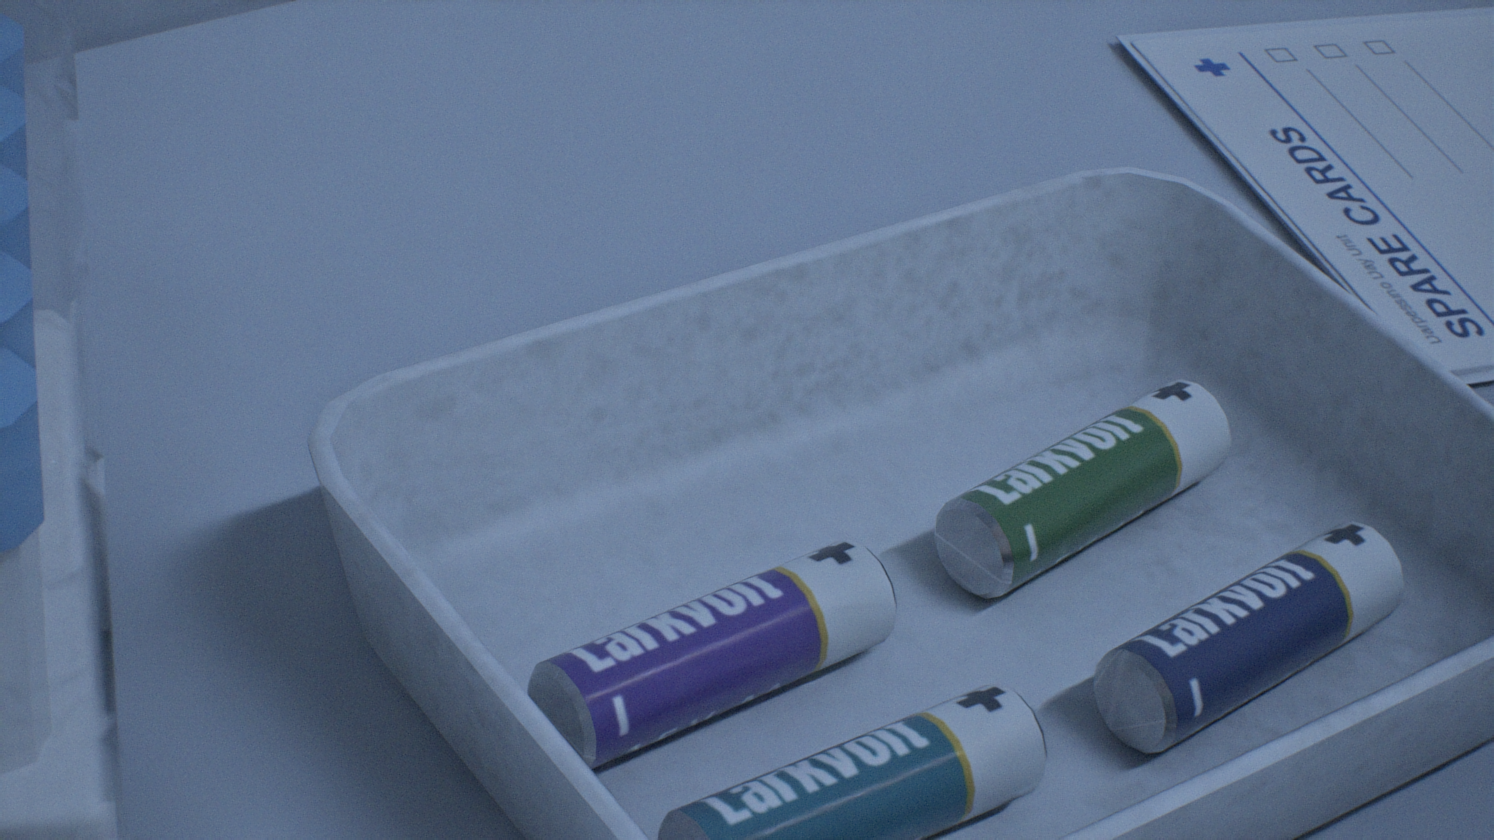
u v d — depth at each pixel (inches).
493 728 12.57
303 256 16.88
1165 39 19.95
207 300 16.42
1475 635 14.75
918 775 12.85
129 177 17.40
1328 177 18.62
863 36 19.74
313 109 18.25
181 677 13.82
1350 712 12.66
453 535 14.52
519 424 14.55
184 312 16.30
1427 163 18.93
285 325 16.29
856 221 17.78
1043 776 13.27
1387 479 15.35
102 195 17.21
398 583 12.91
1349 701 14.34
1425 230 18.21
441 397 14.20
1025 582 14.88
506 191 17.66
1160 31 20.28
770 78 19.13
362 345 16.21
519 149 18.08
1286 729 14.13
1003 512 14.40
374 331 16.33
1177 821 12.23
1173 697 13.50
